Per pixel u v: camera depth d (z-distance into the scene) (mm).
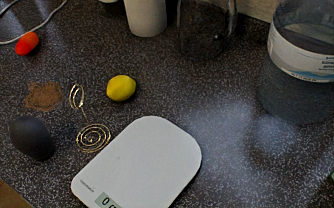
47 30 852
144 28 782
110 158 575
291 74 519
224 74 708
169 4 868
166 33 810
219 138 605
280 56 513
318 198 521
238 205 523
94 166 567
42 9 916
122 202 522
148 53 768
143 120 622
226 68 719
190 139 588
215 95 672
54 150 615
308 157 568
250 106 647
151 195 526
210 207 525
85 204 525
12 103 698
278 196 528
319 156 568
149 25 776
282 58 511
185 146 579
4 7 936
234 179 552
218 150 590
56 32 844
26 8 925
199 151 571
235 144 595
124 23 848
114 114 659
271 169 559
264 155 577
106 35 822
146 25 775
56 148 617
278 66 533
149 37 805
